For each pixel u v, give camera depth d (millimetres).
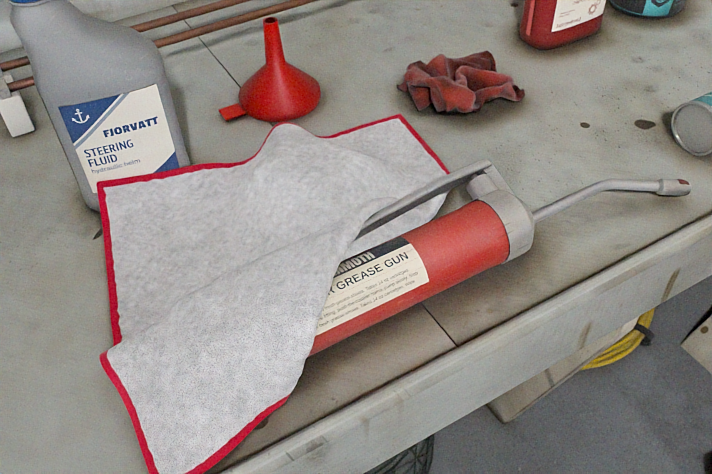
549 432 1132
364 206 548
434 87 706
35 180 682
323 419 473
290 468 461
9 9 842
